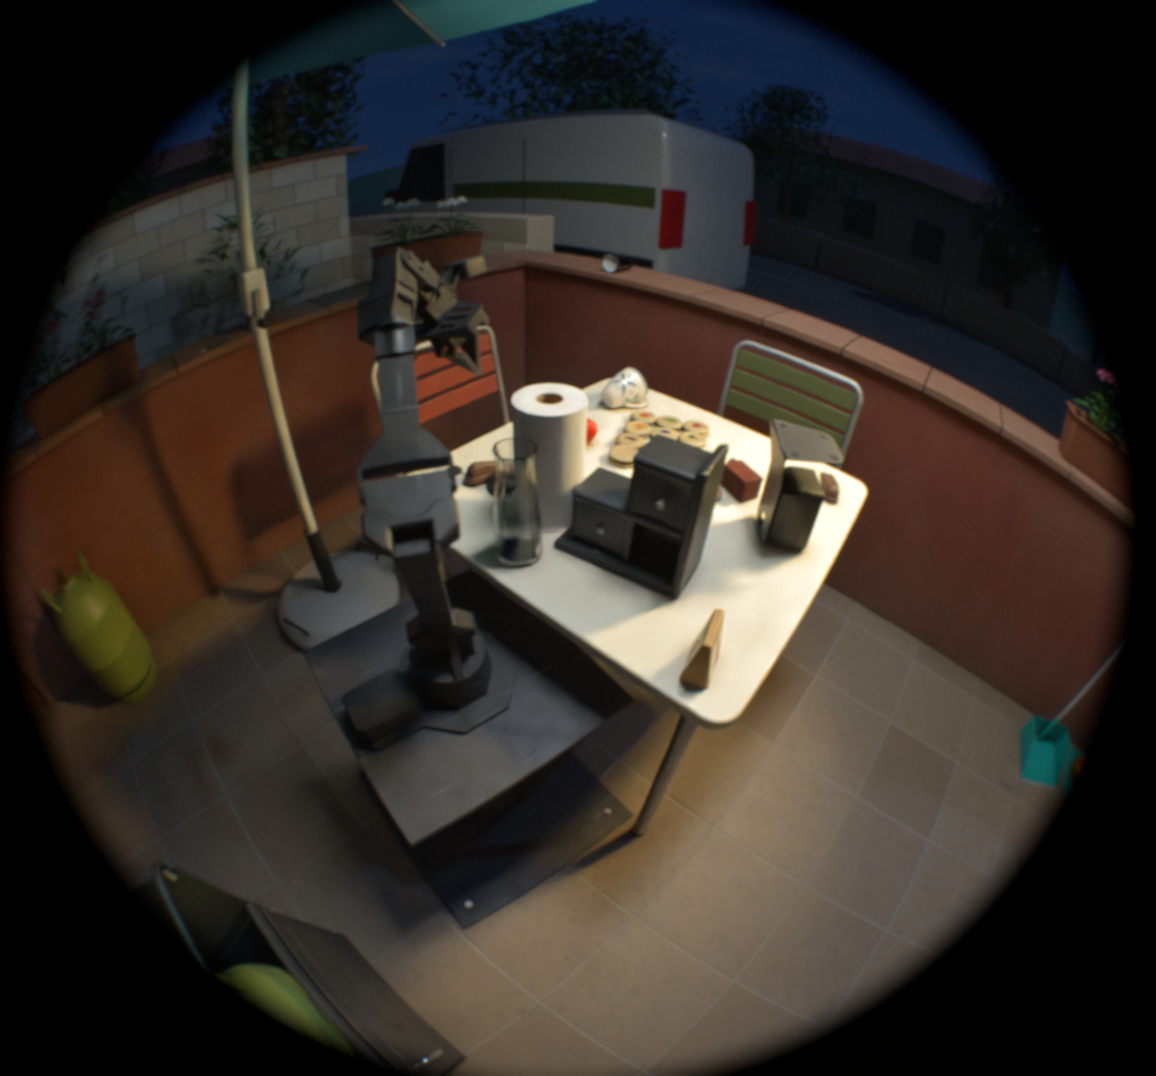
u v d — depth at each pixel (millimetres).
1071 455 953
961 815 1040
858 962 762
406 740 735
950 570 1428
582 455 866
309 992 413
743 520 966
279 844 1027
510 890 1013
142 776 1061
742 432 1246
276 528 1878
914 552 1520
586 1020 738
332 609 1597
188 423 1388
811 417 1480
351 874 1004
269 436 1681
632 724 1422
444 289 614
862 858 1017
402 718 728
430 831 619
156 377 1208
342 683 807
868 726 1363
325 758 1267
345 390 1854
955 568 1409
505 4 922
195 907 419
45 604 1072
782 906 949
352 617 1584
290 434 1751
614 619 772
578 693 821
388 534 469
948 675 1481
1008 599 1267
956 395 1214
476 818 1167
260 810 1095
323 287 3712
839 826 1111
